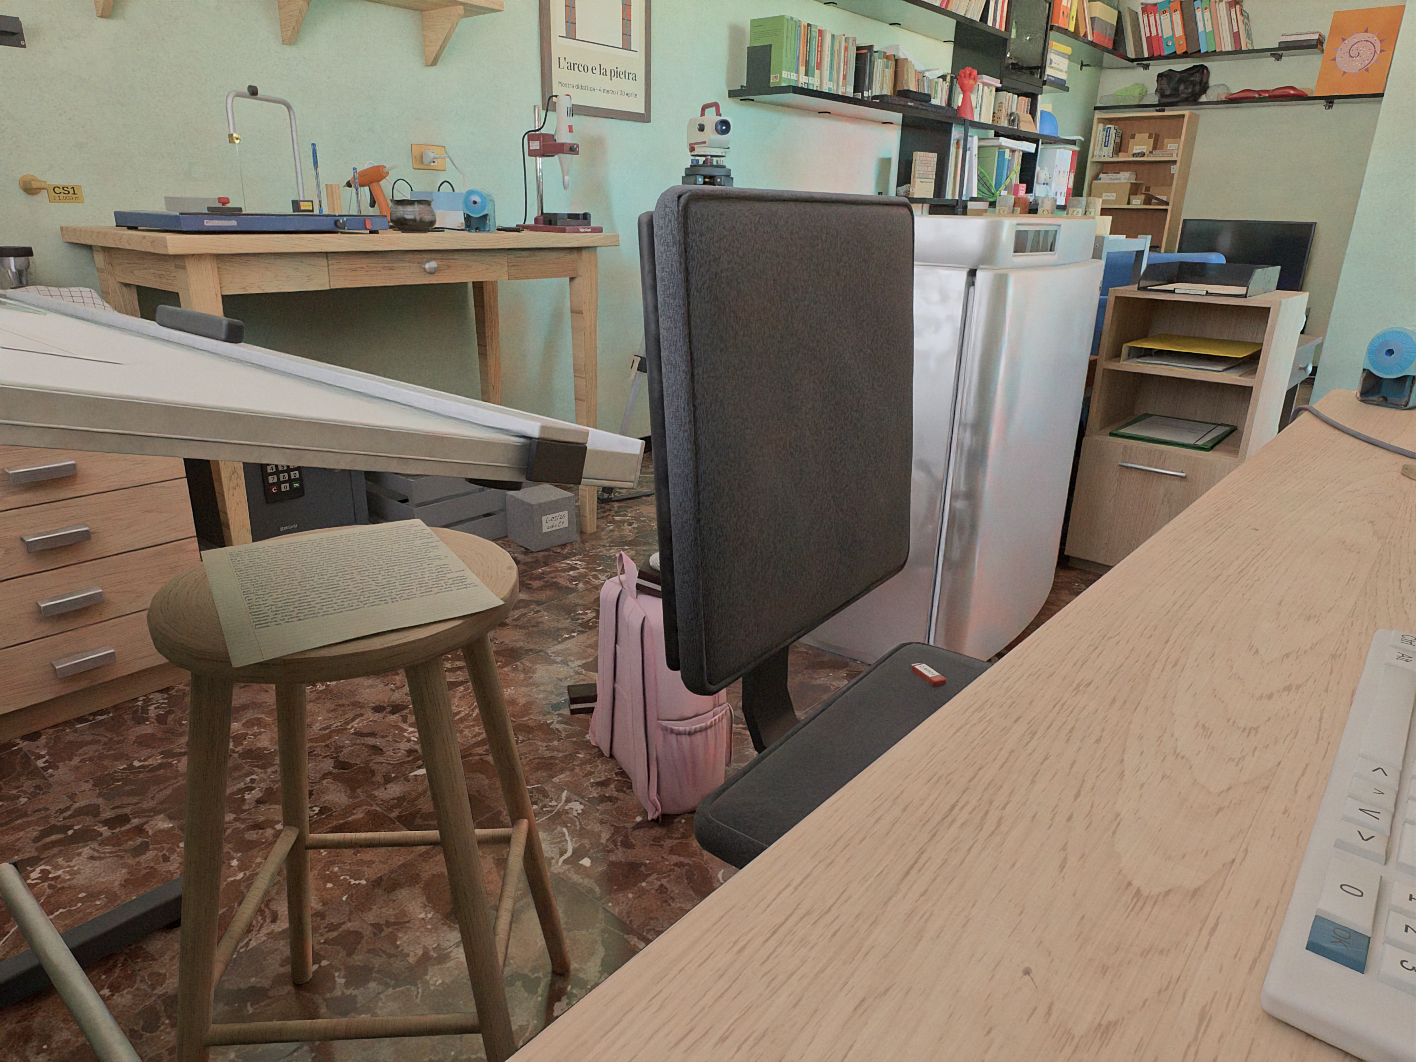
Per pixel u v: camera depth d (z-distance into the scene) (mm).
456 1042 1121
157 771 1633
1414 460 968
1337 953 288
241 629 746
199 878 799
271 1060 1092
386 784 1613
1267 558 675
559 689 1943
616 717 1653
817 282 851
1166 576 636
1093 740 434
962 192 4738
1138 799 391
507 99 2949
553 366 3350
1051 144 5686
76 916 1301
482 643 979
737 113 3782
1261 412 2320
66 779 1604
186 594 810
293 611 781
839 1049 271
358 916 1314
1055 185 5683
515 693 1923
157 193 2264
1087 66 6301
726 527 775
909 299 1003
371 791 1593
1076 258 1994
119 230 1931
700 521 760
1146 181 6524
